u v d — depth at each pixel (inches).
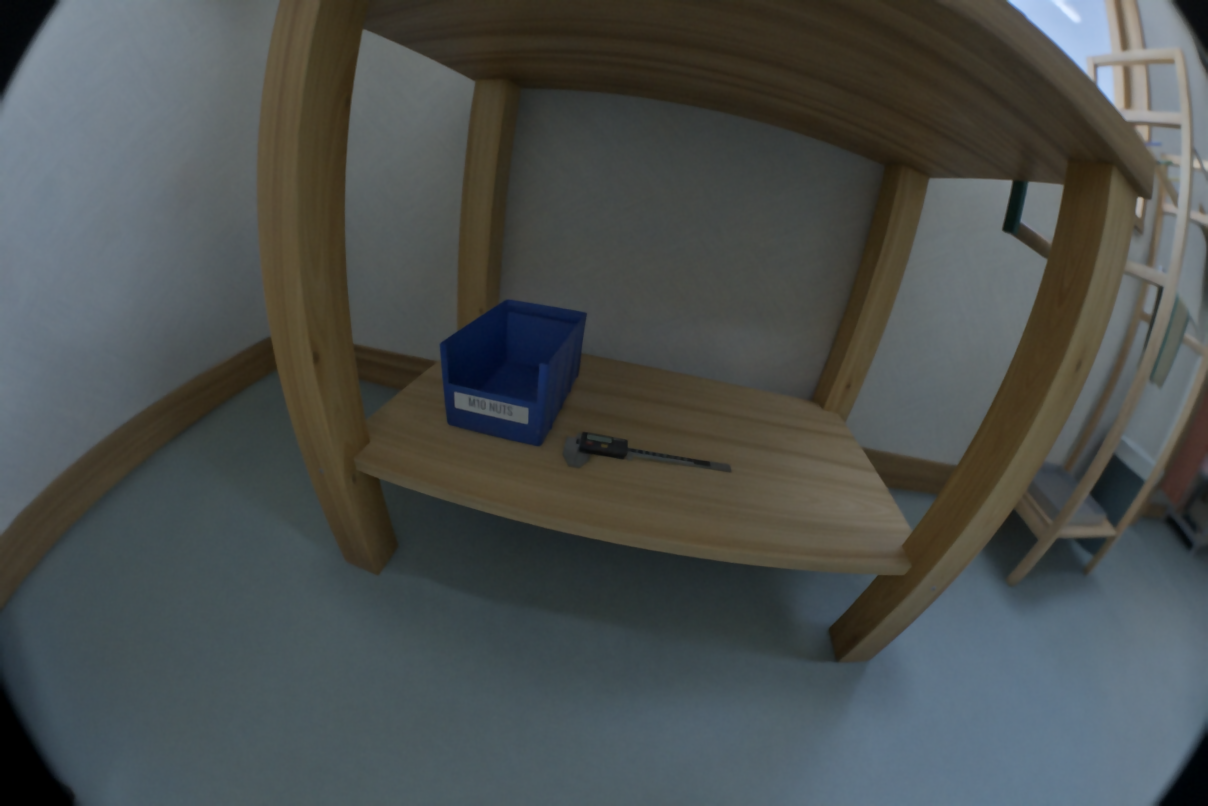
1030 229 12.93
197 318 23.95
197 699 8.06
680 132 24.71
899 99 11.44
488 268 28.46
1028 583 22.59
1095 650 12.80
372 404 34.84
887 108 12.96
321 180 10.59
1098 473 15.90
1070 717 8.79
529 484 17.59
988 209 22.09
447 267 31.74
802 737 14.18
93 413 12.68
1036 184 19.33
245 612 13.86
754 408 28.23
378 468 16.44
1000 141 9.66
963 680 15.51
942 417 31.69
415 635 16.97
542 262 30.67
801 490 20.14
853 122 16.83
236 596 14.36
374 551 18.96
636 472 19.67
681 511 17.59
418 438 18.90
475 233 27.17
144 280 16.66
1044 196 19.51
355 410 16.20
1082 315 7.52
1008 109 7.09
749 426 25.70
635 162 26.20
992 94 6.94
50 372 7.78
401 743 11.62
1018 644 16.85
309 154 9.52
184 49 10.41
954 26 4.97
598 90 23.25
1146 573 18.21
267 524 19.63
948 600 22.18
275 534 19.25
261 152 8.88
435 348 35.64
